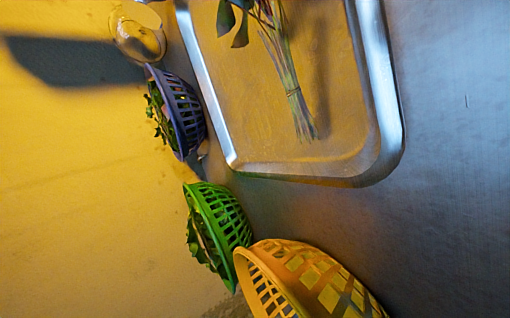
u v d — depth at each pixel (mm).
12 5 353
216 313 592
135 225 463
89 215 409
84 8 419
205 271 574
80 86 409
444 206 92
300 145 163
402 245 118
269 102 179
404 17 80
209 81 278
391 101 81
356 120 113
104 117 433
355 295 171
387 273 135
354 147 121
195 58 271
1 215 334
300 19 121
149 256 480
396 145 85
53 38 386
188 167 555
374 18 75
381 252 133
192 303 545
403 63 86
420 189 98
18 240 345
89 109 417
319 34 114
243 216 356
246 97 210
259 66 172
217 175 447
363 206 132
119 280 438
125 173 455
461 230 90
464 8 67
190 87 344
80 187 402
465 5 66
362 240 144
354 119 114
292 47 134
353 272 165
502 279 84
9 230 339
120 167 449
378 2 73
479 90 70
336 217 159
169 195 517
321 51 117
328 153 141
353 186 113
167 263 506
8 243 338
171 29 348
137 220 466
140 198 472
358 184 109
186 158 552
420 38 79
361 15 79
